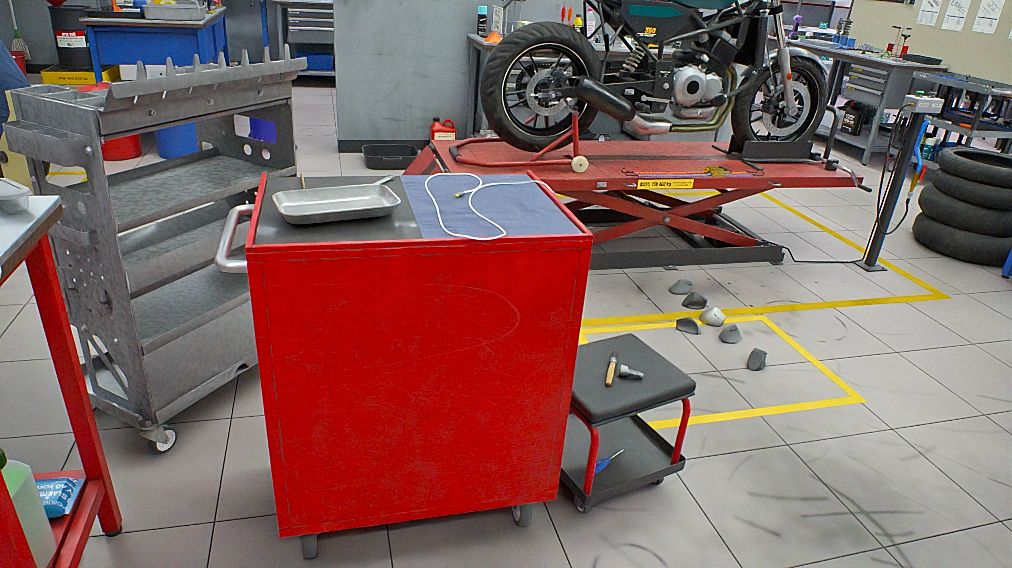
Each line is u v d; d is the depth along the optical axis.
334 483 1.474
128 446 1.961
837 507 1.946
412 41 4.735
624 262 3.389
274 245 1.196
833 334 2.926
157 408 1.868
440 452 1.512
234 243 1.971
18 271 2.905
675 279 3.334
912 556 1.789
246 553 1.649
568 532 1.793
